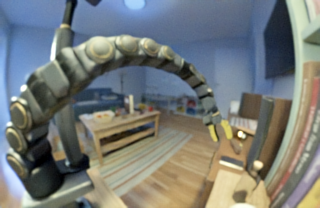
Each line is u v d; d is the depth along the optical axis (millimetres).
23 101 88
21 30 1065
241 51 2151
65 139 202
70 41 183
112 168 960
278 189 102
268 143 203
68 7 155
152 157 1219
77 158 225
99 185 337
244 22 1563
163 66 278
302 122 91
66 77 119
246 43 2139
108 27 2274
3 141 710
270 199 110
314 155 53
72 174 195
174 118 2882
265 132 215
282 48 404
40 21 1230
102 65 158
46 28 1532
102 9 1521
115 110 1503
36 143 122
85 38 2453
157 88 4346
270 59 637
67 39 174
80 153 239
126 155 1218
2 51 810
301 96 99
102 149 1078
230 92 2500
